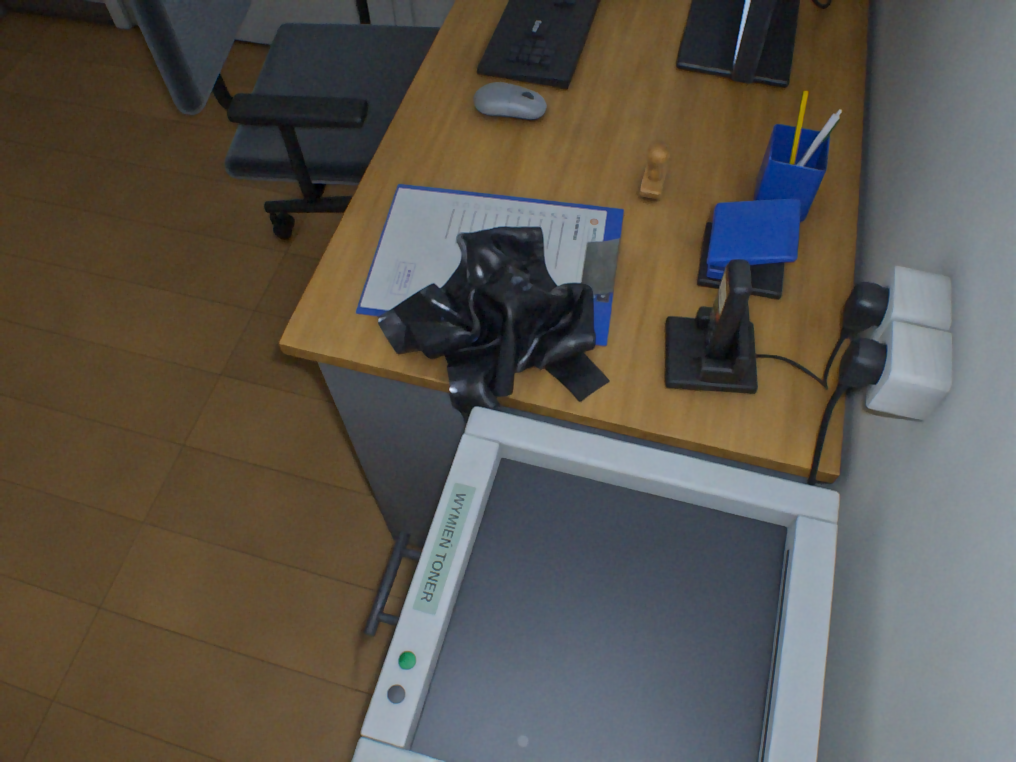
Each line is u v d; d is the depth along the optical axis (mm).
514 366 931
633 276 1055
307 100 1350
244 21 2416
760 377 973
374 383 1055
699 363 939
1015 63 667
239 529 1664
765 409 950
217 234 2081
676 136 1189
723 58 1259
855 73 1259
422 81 1263
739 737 698
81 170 2217
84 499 1703
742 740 696
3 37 2551
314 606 1579
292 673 1513
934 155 846
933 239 793
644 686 722
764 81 1239
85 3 2505
